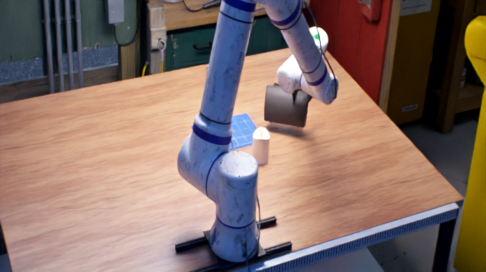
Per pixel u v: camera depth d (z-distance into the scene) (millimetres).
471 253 4029
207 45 4581
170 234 3074
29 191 3219
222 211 2890
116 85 3887
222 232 2924
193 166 2952
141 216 3144
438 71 5752
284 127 3702
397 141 3675
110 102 3766
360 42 4484
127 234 3058
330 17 4774
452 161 5269
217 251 2944
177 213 3173
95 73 4976
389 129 3749
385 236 3205
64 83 4913
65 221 3093
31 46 4538
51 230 3048
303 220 3192
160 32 4129
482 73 3682
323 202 3290
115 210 3162
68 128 3578
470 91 5568
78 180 3294
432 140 5446
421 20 5188
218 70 2869
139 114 3704
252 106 3824
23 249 2958
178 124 3662
